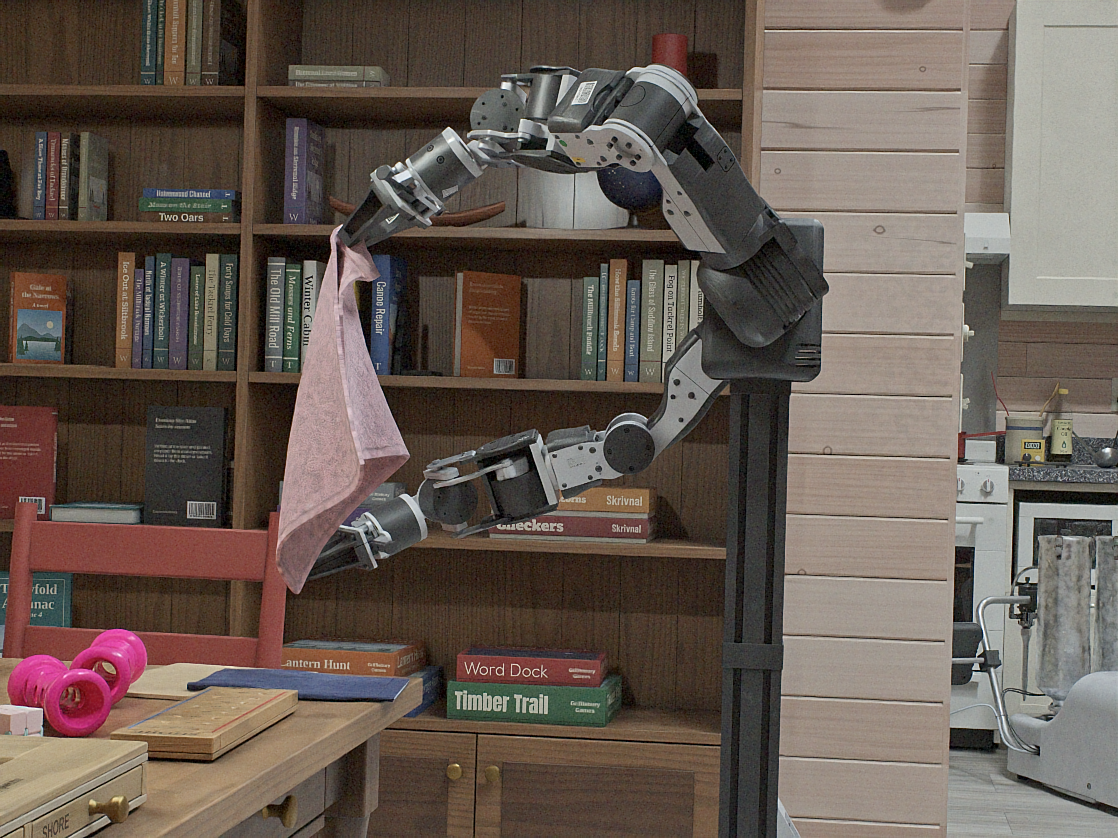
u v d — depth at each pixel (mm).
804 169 4055
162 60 3962
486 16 4130
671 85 1827
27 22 4265
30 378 4262
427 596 4144
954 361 4014
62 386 4252
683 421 2271
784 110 4061
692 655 4070
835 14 4048
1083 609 5929
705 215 1863
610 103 1861
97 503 4084
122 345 3962
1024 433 6920
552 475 2295
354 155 4167
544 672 3823
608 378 3839
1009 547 6512
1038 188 6747
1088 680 5683
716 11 4066
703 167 1893
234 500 3876
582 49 4103
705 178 1849
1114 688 5555
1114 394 7046
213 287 3928
